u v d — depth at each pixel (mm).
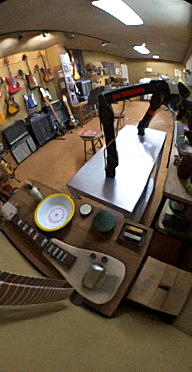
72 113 3273
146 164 773
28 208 713
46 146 2920
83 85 3099
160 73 4776
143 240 484
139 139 983
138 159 815
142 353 113
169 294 531
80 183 753
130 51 3117
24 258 525
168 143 2268
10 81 1618
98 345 132
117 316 398
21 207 727
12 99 1894
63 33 1080
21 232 612
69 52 2307
